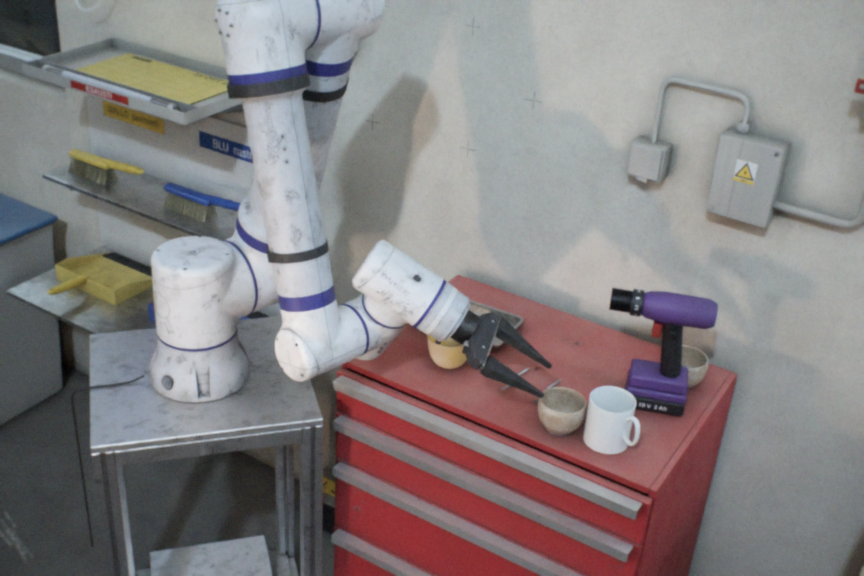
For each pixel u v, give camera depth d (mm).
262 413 2033
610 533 1871
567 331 2248
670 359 1960
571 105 2148
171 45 2709
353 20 1719
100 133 2987
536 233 2321
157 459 1969
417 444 2051
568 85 2134
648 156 2043
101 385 2074
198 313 1975
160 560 2475
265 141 1678
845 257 1958
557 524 1896
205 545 2527
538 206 2290
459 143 2338
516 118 2232
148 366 2149
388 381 2055
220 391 2056
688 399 2050
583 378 2094
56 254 3365
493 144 2290
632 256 2211
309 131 1850
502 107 2240
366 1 1724
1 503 2970
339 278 2710
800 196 1959
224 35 1632
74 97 3006
